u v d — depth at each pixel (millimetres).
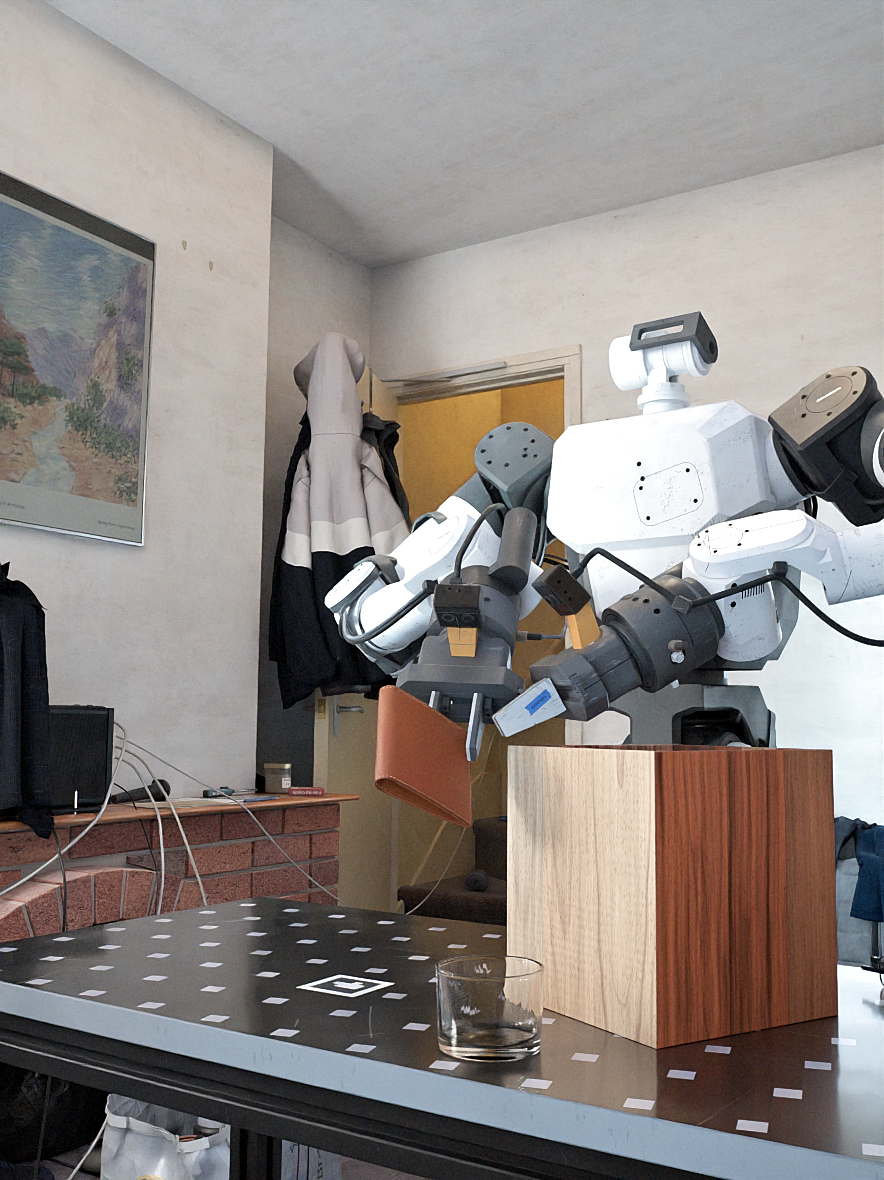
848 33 2787
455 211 3807
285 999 994
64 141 2720
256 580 3214
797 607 1455
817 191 3417
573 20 2752
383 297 4271
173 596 2945
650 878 869
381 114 3195
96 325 2750
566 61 2926
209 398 3093
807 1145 657
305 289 3977
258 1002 982
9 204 2554
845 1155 642
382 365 4242
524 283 3943
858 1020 936
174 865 2611
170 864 2601
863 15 2713
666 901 868
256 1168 1452
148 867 2545
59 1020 1000
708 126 3240
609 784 918
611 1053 840
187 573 2991
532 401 5018
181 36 2829
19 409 2553
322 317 4050
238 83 3041
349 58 2922
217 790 2704
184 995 1003
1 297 2526
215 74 2999
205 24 2779
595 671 976
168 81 3021
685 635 1012
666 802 877
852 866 2935
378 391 3950
